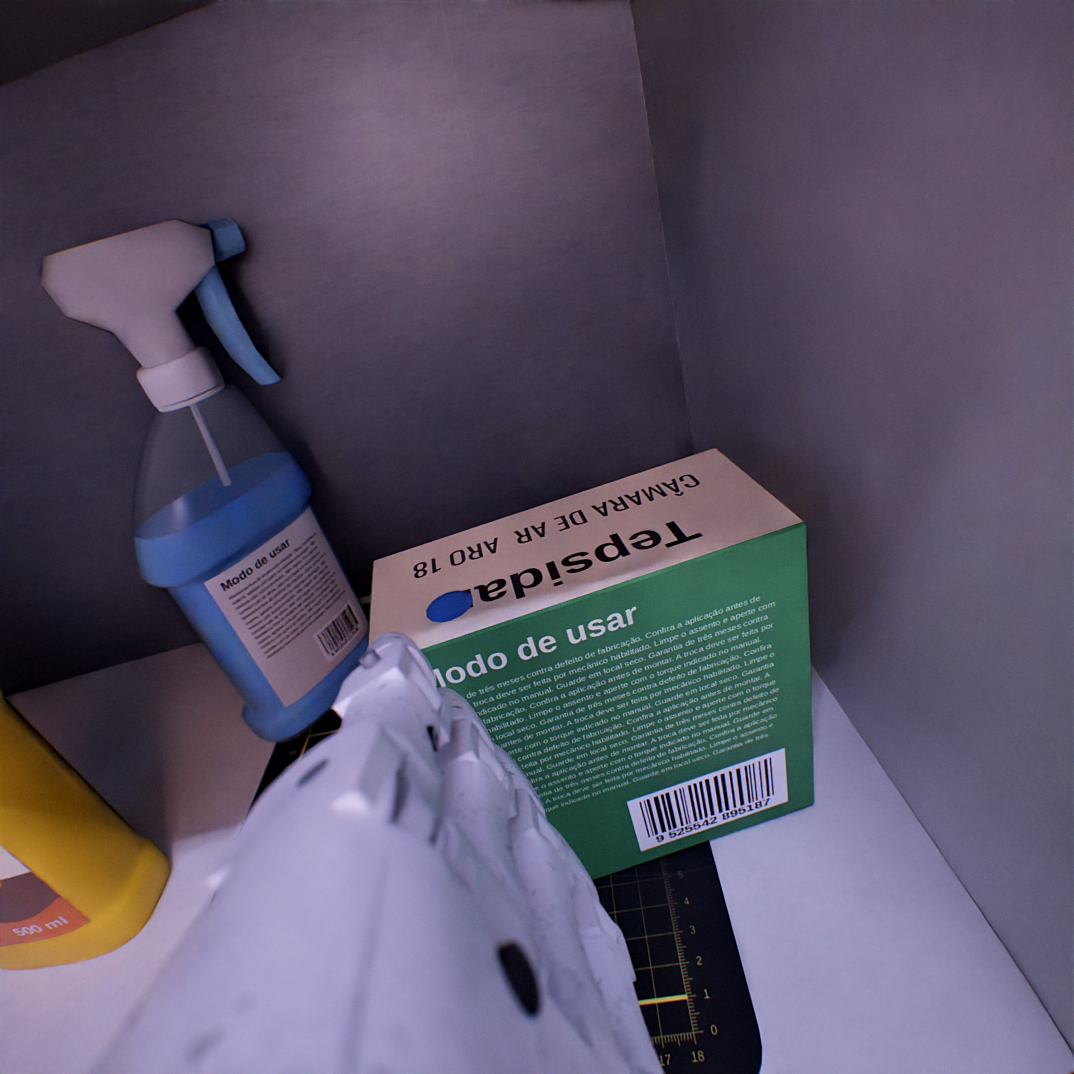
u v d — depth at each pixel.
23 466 0.396
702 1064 0.187
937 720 0.199
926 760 0.213
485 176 0.335
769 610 0.189
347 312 0.365
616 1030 0.092
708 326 0.321
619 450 0.424
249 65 0.303
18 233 0.331
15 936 0.261
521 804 0.118
